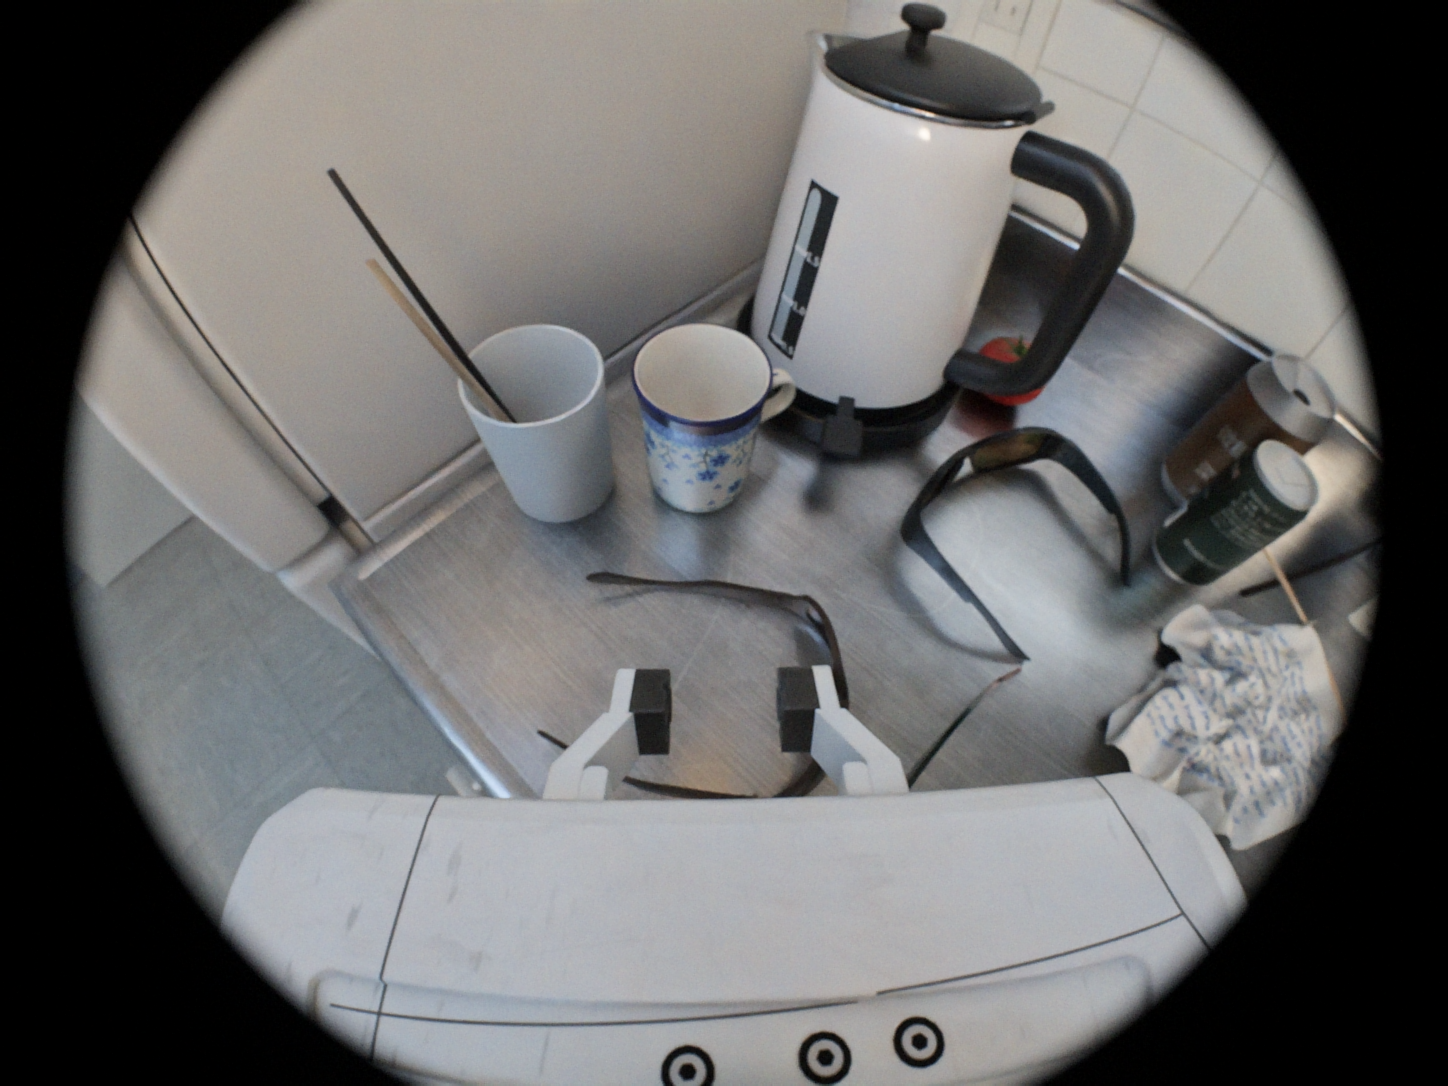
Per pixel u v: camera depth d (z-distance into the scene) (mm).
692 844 106
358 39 208
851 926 92
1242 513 311
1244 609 367
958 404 454
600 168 355
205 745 984
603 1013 82
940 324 352
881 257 314
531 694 312
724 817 111
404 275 253
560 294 397
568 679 318
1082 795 111
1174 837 99
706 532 375
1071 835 103
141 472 1082
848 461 415
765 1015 82
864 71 261
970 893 96
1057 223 442
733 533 376
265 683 1065
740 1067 75
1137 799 108
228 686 1053
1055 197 429
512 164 307
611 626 337
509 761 293
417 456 386
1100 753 311
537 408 371
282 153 215
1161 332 423
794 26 396
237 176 206
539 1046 77
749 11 357
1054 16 340
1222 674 309
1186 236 378
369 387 324
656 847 105
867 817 110
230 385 268
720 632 339
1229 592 374
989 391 380
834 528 383
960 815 109
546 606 341
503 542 362
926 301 334
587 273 405
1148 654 346
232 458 280
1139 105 346
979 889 96
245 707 1035
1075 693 330
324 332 282
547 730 303
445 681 313
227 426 270
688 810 113
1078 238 436
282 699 1052
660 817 111
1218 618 349
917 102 253
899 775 126
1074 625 355
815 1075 74
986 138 263
